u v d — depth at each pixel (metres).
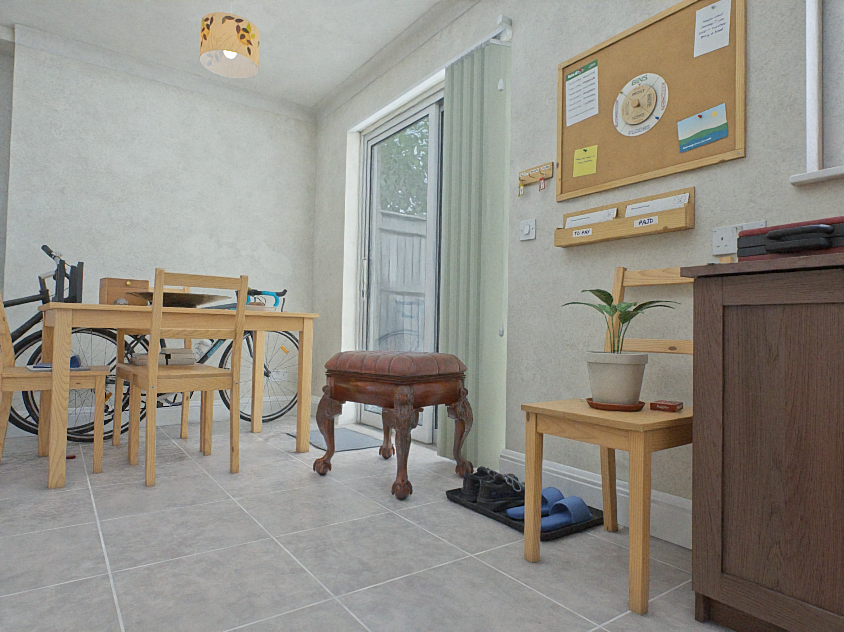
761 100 1.503
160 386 2.184
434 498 2.042
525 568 1.450
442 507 1.939
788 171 1.442
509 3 2.372
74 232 3.169
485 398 2.375
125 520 1.744
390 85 3.207
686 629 1.165
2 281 3.145
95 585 1.305
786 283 1.062
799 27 1.432
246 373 3.761
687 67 1.675
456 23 2.688
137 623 1.143
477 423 2.410
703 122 1.625
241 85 3.655
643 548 1.225
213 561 1.453
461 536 1.668
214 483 2.177
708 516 1.170
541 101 2.193
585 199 1.993
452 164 2.613
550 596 1.298
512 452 2.248
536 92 2.218
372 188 3.649
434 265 3.024
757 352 1.108
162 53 3.248
